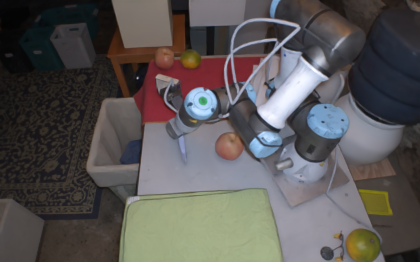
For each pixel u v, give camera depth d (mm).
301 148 600
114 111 1090
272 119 449
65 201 1404
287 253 569
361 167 901
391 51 908
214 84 922
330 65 383
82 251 1243
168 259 542
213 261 538
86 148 1634
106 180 896
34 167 1536
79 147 1638
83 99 1914
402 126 697
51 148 1628
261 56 1033
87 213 1366
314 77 401
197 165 712
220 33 1501
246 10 1443
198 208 624
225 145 670
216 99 497
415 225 775
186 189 667
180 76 948
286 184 659
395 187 865
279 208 637
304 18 395
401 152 914
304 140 578
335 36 356
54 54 2014
